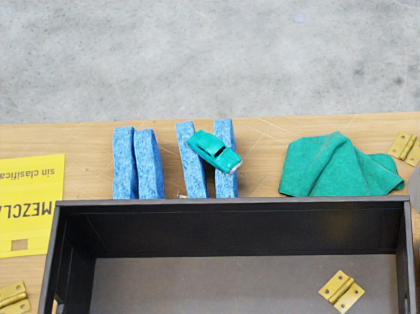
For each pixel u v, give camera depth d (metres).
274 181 1.153
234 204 0.953
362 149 1.175
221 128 1.100
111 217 0.981
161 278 1.077
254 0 2.265
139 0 2.270
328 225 1.006
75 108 2.112
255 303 1.059
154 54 2.186
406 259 0.920
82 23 2.237
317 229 1.016
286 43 2.197
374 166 1.143
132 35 2.216
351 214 0.979
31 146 1.185
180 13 2.248
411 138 1.172
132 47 2.198
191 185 1.061
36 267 1.099
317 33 2.210
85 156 1.176
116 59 2.181
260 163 1.167
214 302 1.061
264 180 1.154
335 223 1.001
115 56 2.185
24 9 2.262
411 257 0.916
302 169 1.137
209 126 1.196
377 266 1.080
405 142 1.177
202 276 1.077
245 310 1.055
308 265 1.082
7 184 1.155
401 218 0.981
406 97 2.113
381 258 1.085
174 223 0.997
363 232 1.025
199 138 1.077
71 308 0.985
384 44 2.191
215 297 1.064
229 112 2.100
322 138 1.171
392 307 1.054
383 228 1.015
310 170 1.131
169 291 1.069
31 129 1.198
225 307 1.058
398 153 1.169
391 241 1.050
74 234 1.001
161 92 2.131
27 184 1.155
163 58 2.180
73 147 1.183
